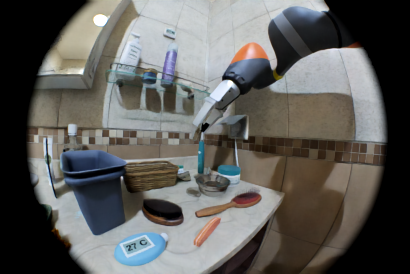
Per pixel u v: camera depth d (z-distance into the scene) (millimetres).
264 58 305
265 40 409
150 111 520
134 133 477
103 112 378
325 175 257
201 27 665
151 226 196
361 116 157
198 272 103
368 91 119
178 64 590
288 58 220
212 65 695
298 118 343
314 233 233
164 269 100
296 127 349
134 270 82
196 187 429
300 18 117
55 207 100
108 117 396
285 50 202
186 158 643
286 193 360
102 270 53
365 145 146
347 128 203
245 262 390
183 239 175
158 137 554
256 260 387
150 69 385
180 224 218
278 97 399
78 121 304
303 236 263
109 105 394
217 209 269
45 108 175
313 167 294
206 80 727
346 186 188
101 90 360
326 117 262
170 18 505
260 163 458
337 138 232
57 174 217
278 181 392
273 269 300
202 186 346
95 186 130
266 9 359
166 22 495
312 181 291
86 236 97
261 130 460
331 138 250
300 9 105
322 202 246
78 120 304
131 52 338
